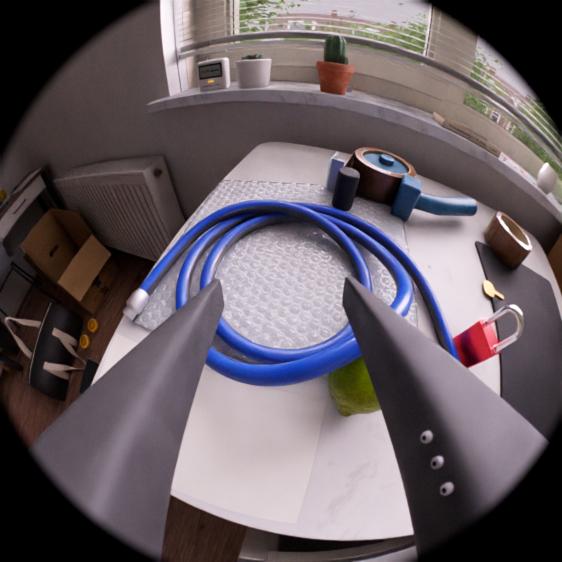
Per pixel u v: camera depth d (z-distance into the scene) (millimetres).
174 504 471
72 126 485
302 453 134
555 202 264
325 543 256
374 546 122
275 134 482
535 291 218
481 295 218
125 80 355
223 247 226
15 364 554
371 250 227
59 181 619
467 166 367
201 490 109
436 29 183
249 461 129
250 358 168
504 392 140
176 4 183
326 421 150
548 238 345
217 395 159
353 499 108
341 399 124
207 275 204
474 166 357
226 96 367
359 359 126
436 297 215
